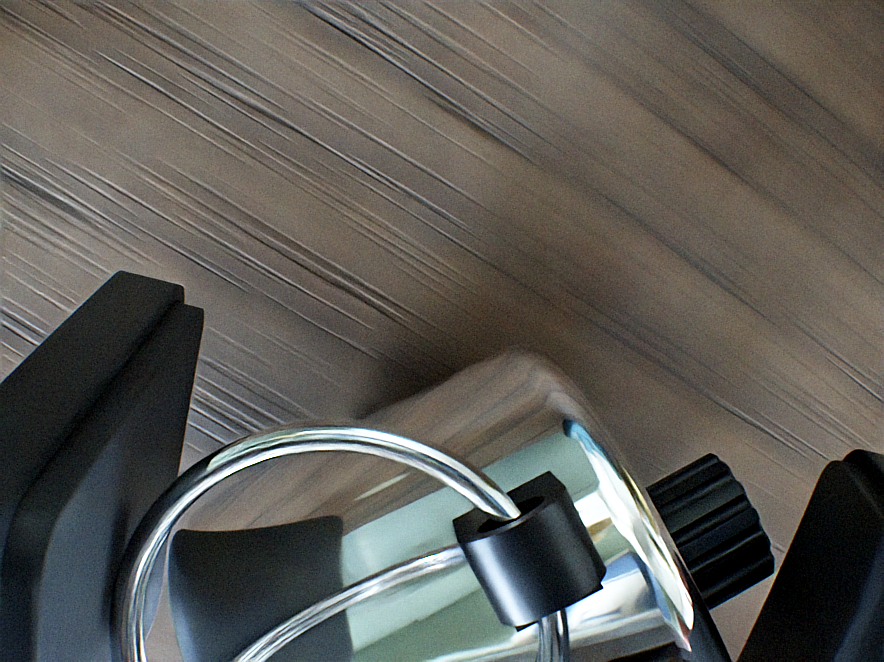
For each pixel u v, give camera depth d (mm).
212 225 102
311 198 103
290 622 72
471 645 70
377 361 108
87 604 57
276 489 83
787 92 107
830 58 107
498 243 107
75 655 56
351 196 103
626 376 112
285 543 77
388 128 102
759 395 115
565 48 103
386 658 70
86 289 101
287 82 100
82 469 51
